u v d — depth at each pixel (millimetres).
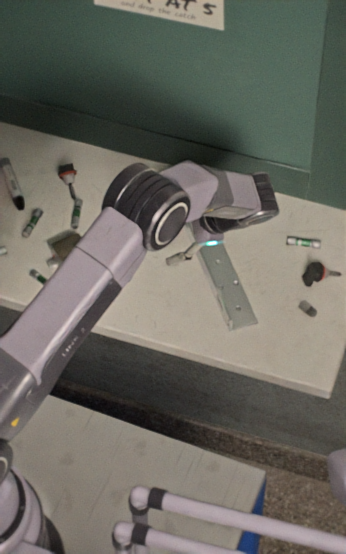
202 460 1943
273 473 2983
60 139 2301
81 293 1548
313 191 2194
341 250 2164
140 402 2987
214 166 2227
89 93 2192
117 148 2272
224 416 2914
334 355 2049
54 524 1884
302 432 2860
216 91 2091
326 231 2186
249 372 2045
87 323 1568
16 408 1529
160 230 1567
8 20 2117
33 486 1918
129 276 1591
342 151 2097
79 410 1991
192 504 1405
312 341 2063
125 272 1577
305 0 1886
